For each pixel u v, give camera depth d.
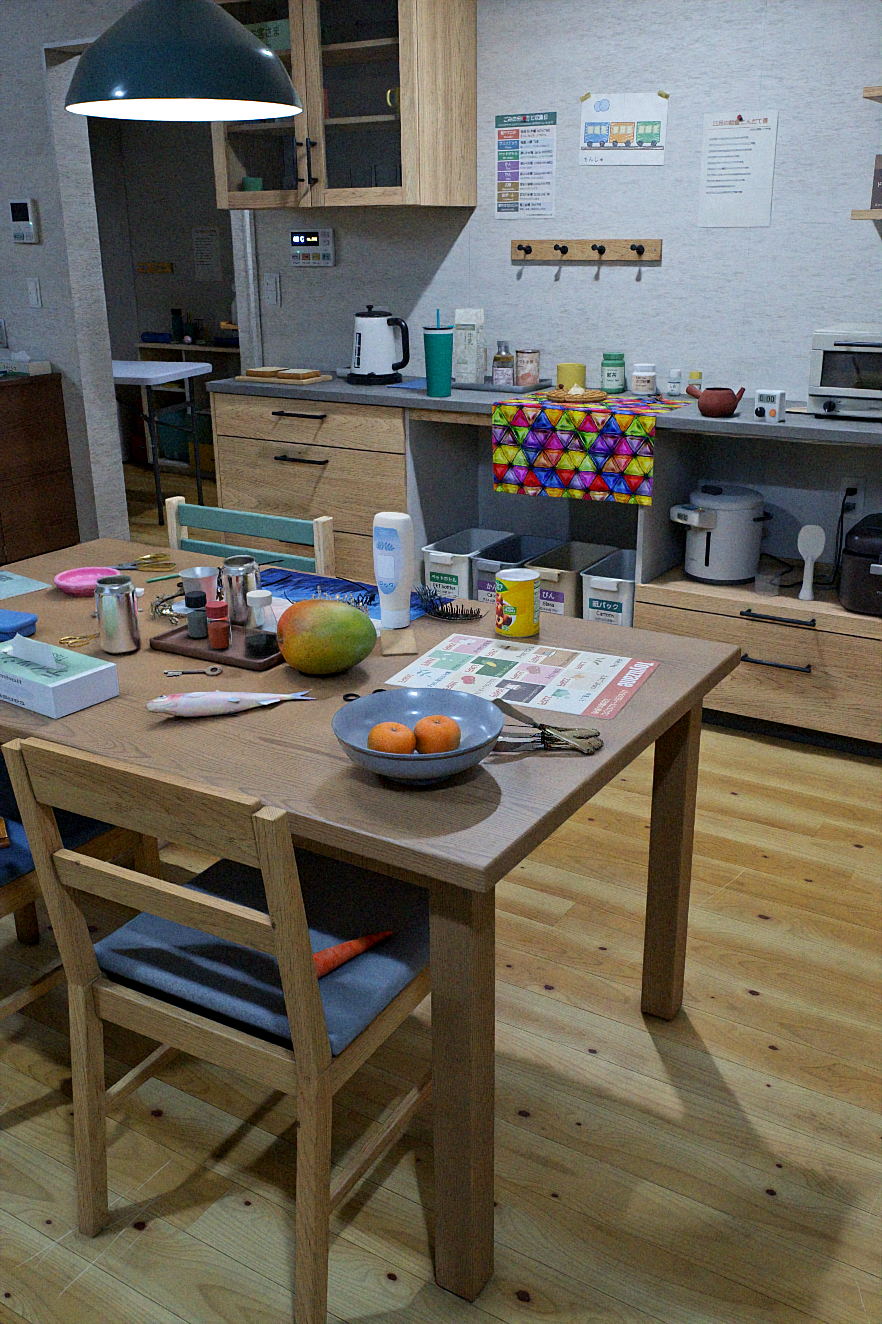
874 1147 1.853
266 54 1.648
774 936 2.405
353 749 1.439
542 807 1.427
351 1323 1.564
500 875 1.327
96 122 6.765
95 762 1.370
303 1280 1.501
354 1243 1.687
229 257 6.775
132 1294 1.610
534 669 1.870
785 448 3.456
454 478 3.904
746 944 2.379
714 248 3.406
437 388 3.539
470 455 3.966
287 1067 1.460
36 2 4.459
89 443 5.007
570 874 2.642
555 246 3.584
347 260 4.071
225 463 4.038
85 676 1.727
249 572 2.020
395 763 1.416
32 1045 2.105
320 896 1.752
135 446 7.265
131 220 7.079
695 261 3.446
